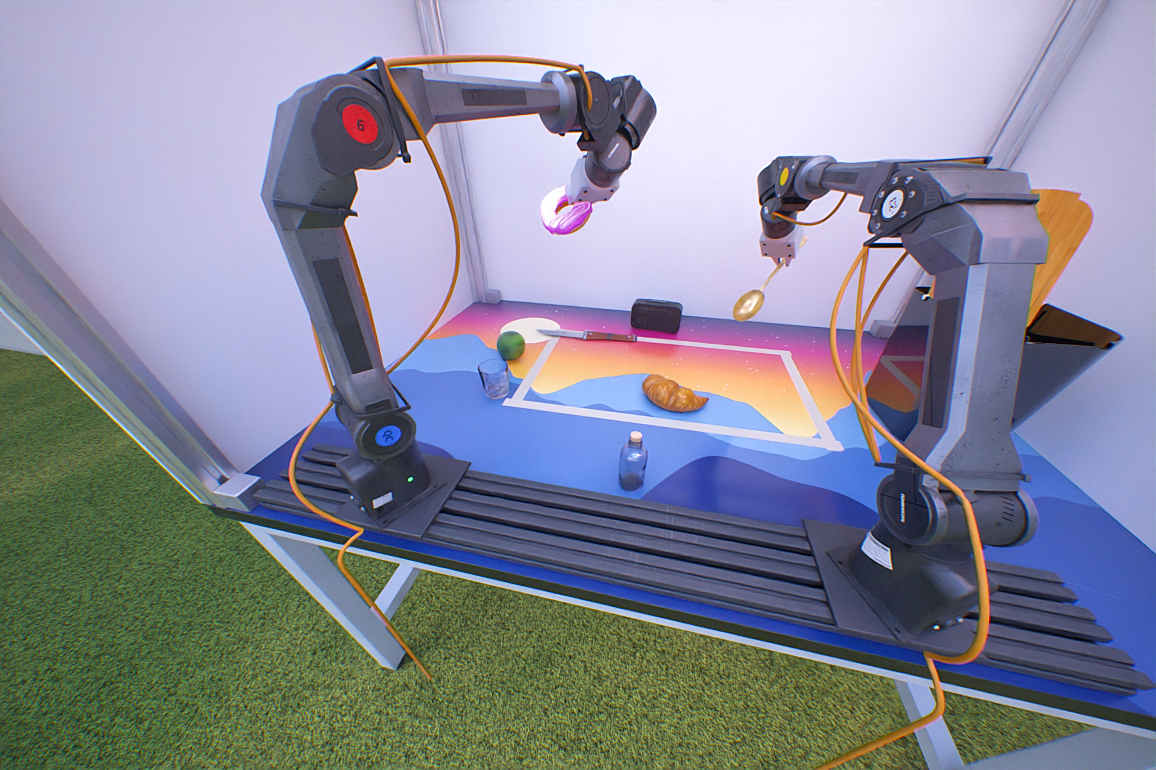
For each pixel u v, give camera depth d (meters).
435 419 0.660
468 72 0.839
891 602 0.350
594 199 0.592
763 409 0.690
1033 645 0.342
